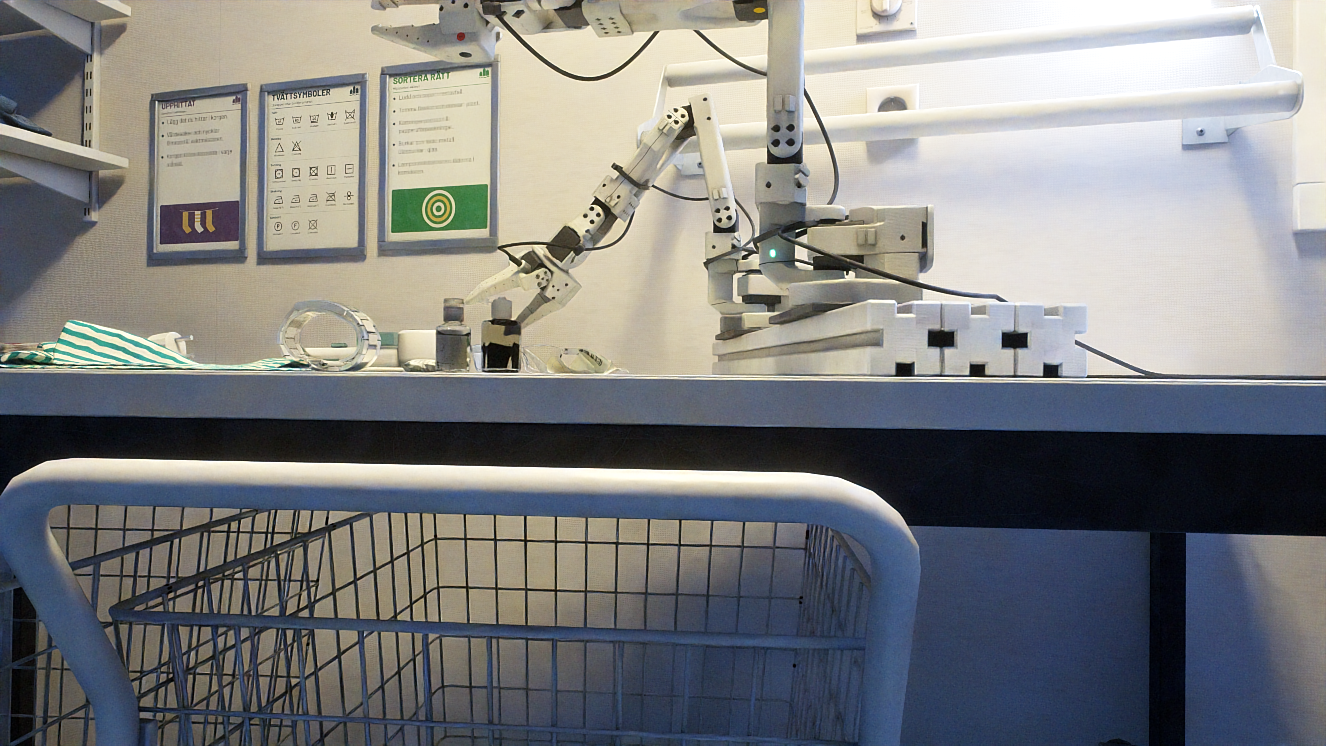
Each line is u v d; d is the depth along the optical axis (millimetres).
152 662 1533
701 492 361
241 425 455
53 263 1614
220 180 1498
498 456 442
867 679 421
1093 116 901
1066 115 907
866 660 417
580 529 1294
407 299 1387
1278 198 1033
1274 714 1028
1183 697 1016
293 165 1453
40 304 1622
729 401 414
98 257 1581
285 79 1462
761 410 413
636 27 643
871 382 408
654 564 1259
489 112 1345
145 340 681
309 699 1434
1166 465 411
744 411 413
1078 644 1092
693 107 873
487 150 1345
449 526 1360
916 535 1151
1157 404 396
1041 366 444
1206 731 1049
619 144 1283
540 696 1311
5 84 1656
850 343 491
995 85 1128
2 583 563
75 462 393
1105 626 1083
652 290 1265
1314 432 389
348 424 450
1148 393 396
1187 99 873
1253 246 1040
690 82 1152
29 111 1636
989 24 1131
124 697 486
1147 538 1070
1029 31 1022
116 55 1574
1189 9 1063
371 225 1409
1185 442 410
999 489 418
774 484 360
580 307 1298
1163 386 395
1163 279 1068
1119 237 1083
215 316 1501
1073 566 1095
